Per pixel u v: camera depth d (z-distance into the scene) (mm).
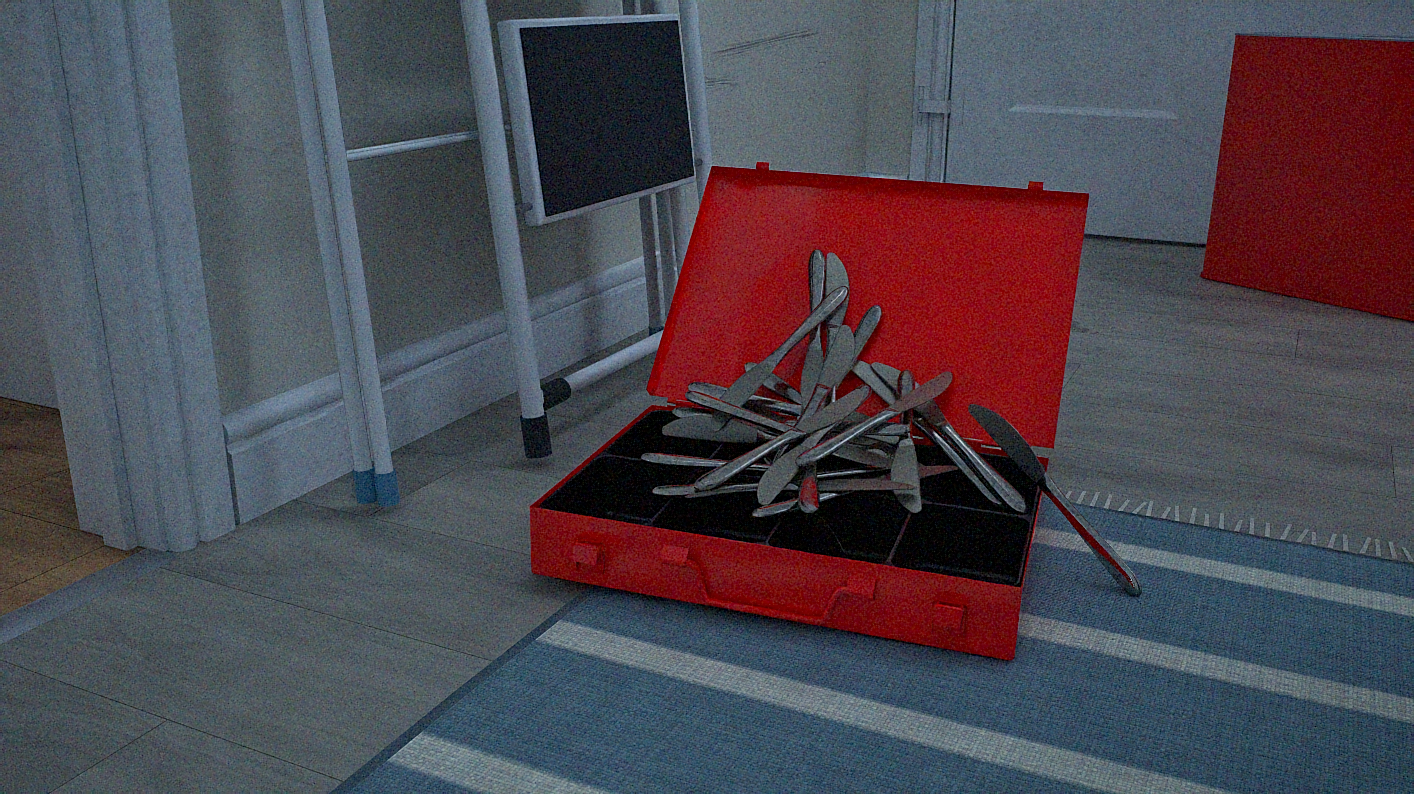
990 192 1195
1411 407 1383
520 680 831
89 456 1008
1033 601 939
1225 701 809
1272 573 985
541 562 954
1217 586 964
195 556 1014
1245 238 1918
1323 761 746
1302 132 1816
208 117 1000
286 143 1079
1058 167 2292
